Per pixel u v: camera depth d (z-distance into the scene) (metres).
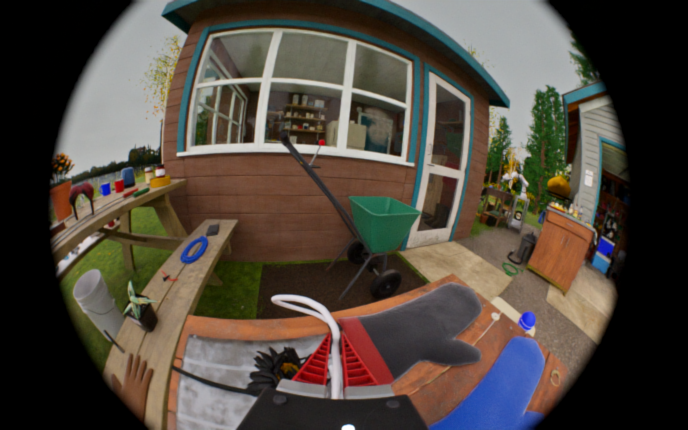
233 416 0.056
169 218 0.714
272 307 0.908
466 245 1.964
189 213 1.038
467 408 0.058
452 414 0.060
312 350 0.184
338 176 1.324
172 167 0.871
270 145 1.129
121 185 0.414
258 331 0.197
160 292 0.334
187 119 0.824
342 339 0.134
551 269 0.808
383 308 0.276
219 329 0.175
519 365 0.072
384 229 0.968
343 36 0.957
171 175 0.884
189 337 0.135
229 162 1.039
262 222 1.252
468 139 1.652
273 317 0.834
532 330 0.272
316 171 1.261
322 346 0.116
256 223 1.239
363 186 1.414
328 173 1.293
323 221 1.405
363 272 1.386
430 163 1.564
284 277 1.212
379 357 0.170
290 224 1.328
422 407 0.089
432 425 0.056
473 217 2.145
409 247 1.831
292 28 0.821
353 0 0.670
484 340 0.164
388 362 0.161
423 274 1.373
